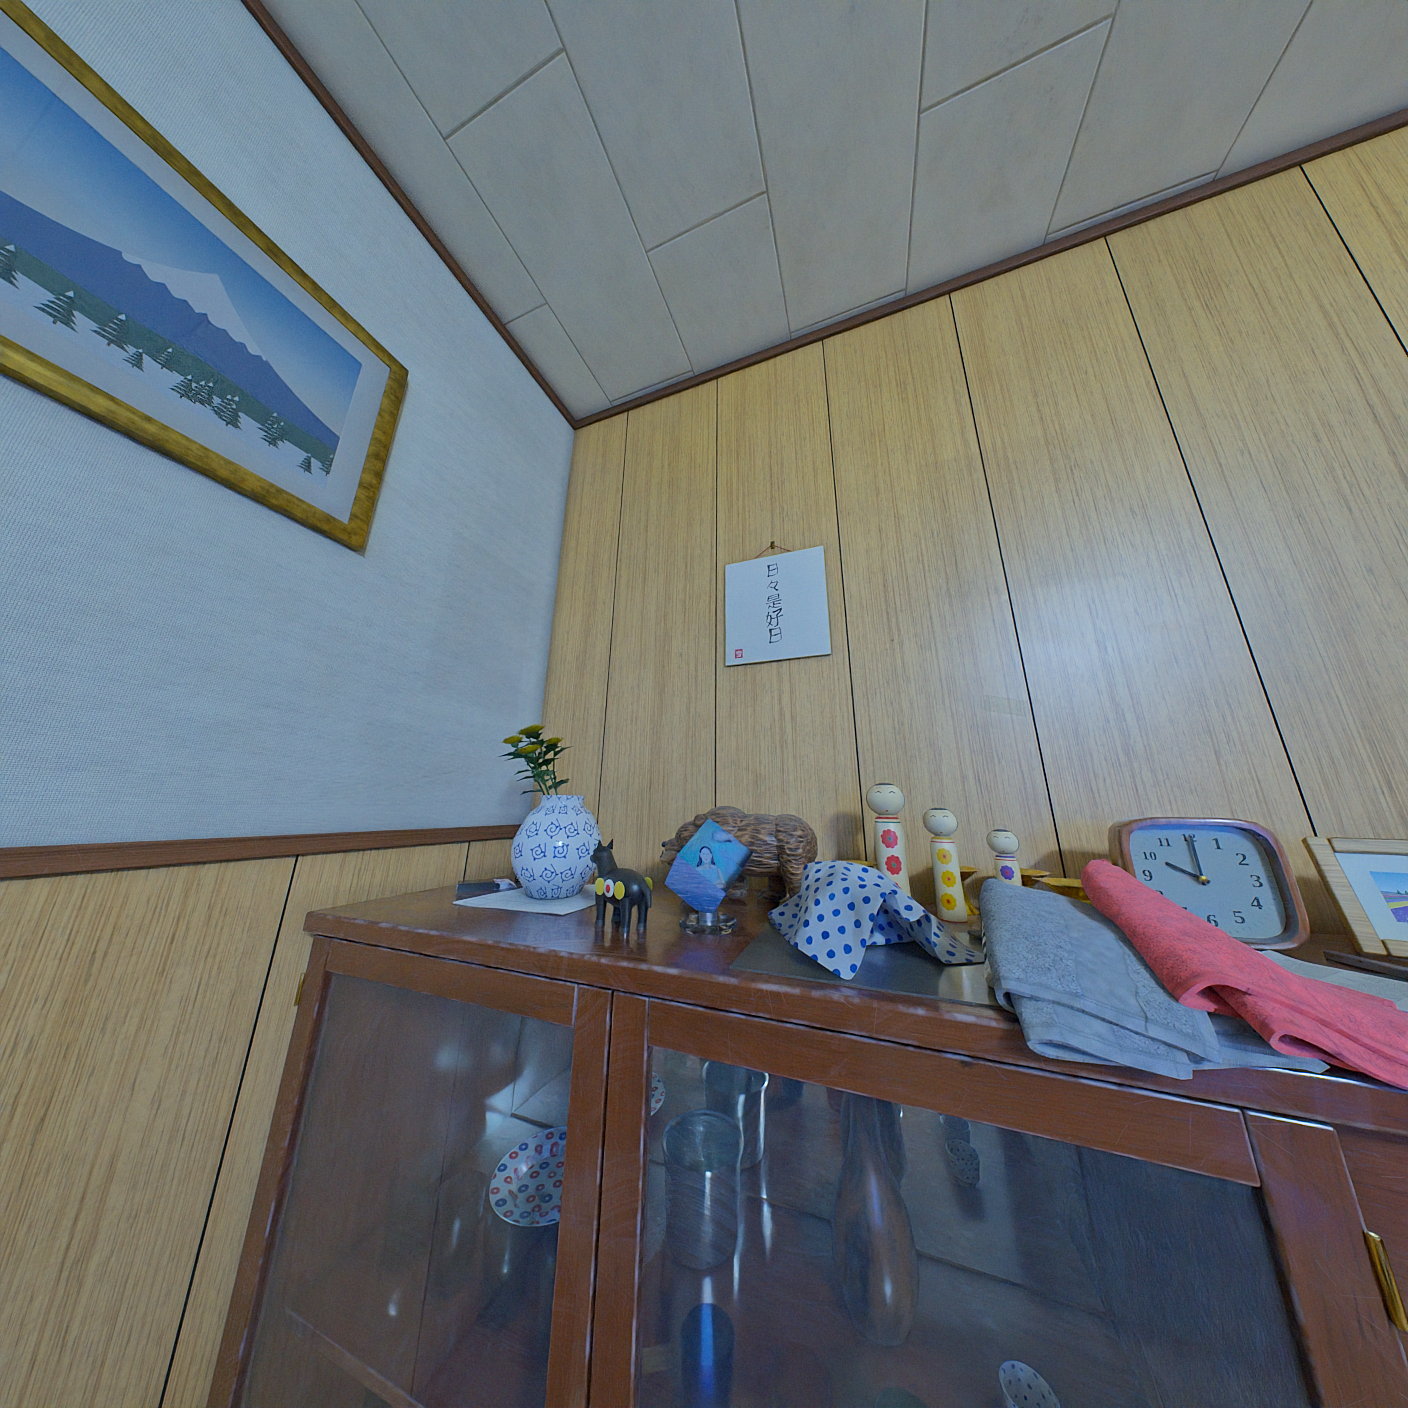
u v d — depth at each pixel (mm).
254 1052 605
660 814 999
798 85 782
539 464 1287
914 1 700
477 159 876
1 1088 431
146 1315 501
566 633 1250
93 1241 473
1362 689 640
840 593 976
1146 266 913
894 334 1100
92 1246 472
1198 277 869
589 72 770
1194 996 303
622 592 1212
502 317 1159
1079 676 772
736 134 840
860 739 880
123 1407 482
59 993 466
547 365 1284
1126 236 945
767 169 885
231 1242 569
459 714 959
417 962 556
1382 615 652
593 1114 429
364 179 857
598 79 778
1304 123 820
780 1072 381
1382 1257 248
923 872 782
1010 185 905
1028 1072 324
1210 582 738
